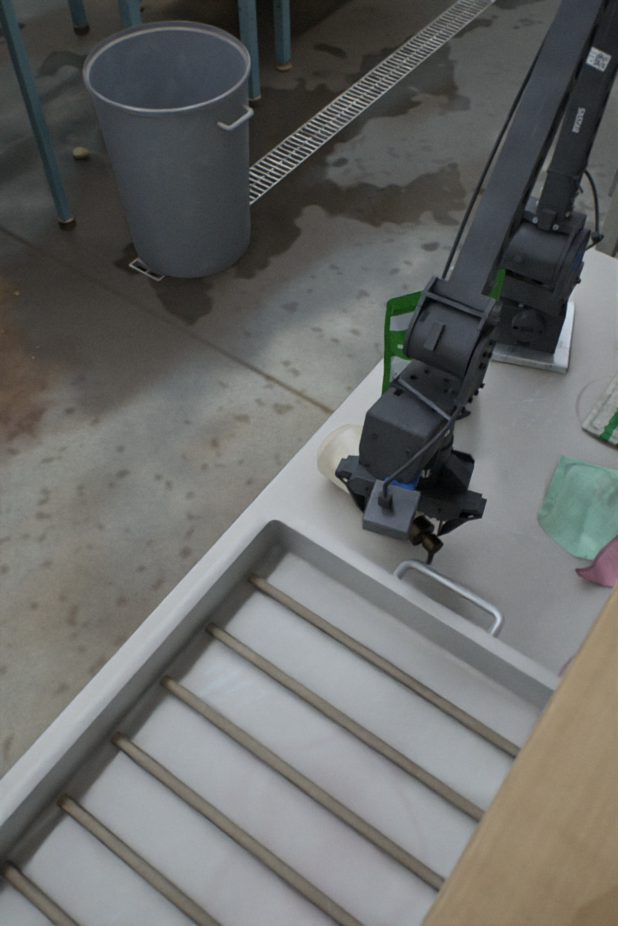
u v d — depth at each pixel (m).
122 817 0.783
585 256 1.234
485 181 2.784
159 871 0.757
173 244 2.402
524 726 0.833
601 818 0.294
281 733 0.829
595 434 1.041
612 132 2.943
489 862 0.285
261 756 0.804
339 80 3.128
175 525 2.020
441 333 0.749
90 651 1.836
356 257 2.568
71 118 2.984
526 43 3.280
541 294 1.032
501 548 0.952
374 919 0.735
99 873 0.756
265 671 0.855
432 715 0.839
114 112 2.090
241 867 0.759
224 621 0.897
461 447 1.034
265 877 0.754
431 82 3.121
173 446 2.155
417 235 2.627
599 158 2.857
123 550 1.980
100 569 1.951
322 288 2.490
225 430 2.185
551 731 0.311
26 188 2.757
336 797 0.794
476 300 0.746
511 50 3.250
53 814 0.785
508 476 1.009
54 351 2.343
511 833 0.291
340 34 3.315
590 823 0.293
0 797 0.796
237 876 0.755
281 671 0.852
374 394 1.082
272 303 2.453
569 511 0.969
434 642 0.878
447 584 0.867
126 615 1.885
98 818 0.783
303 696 0.838
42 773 0.751
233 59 2.276
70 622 1.875
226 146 2.205
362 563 0.873
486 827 0.292
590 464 1.013
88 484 2.087
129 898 0.744
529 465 1.018
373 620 0.898
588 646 0.330
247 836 0.762
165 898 0.745
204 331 2.388
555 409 1.069
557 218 0.950
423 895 0.746
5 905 0.741
